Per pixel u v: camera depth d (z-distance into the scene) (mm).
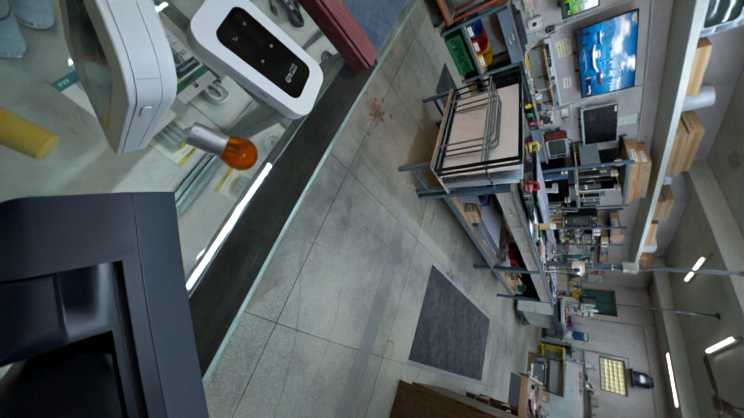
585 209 4710
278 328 1125
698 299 3896
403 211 1986
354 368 1457
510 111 1858
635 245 5064
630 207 4625
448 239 2577
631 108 3188
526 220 1903
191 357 51
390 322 1754
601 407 6052
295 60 207
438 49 2851
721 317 3232
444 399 1549
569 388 5180
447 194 2003
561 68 3125
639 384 5714
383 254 1756
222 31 161
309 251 1299
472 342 2923
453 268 2625
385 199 1824
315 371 1250
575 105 3451
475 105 2132
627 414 5712
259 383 1029
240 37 171
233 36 167
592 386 5979
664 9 2292
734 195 2796
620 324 6799
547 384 5421
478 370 3037
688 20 2027
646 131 3357
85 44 80
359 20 266
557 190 4275
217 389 904
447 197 2060
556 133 3696
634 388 5903
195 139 146
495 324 3702
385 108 1920
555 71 3139
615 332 6765
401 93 2119
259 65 181
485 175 1697
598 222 4993
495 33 3074
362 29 268
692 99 2539
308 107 214
